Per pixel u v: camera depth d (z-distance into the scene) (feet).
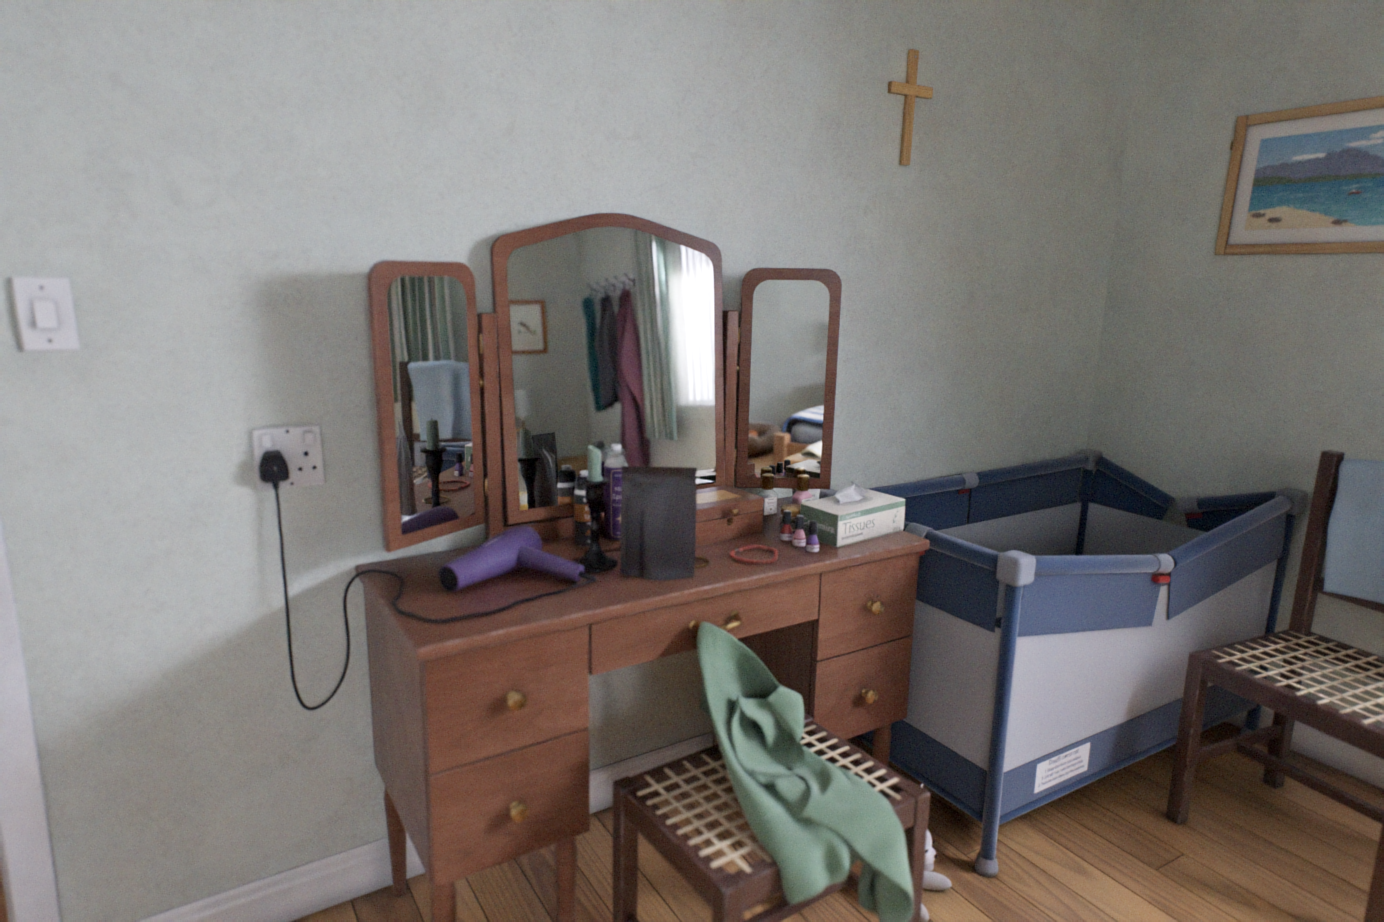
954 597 6.533
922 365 8.247
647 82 6.203
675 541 5.506
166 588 5.231
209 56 4.830
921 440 8.447
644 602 5.203
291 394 5.373
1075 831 7.080
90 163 4.652
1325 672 6.685
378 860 6.247
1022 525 9.239
